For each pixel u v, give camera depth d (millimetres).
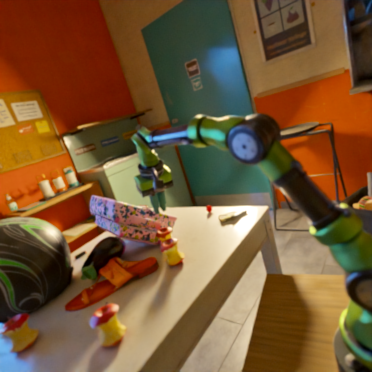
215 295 653
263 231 898
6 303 674
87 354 520
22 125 2228
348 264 411
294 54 2000
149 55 2745
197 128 497
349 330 472
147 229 900
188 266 717
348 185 2150
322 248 1803
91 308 662
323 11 1819
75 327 610
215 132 469
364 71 2967
